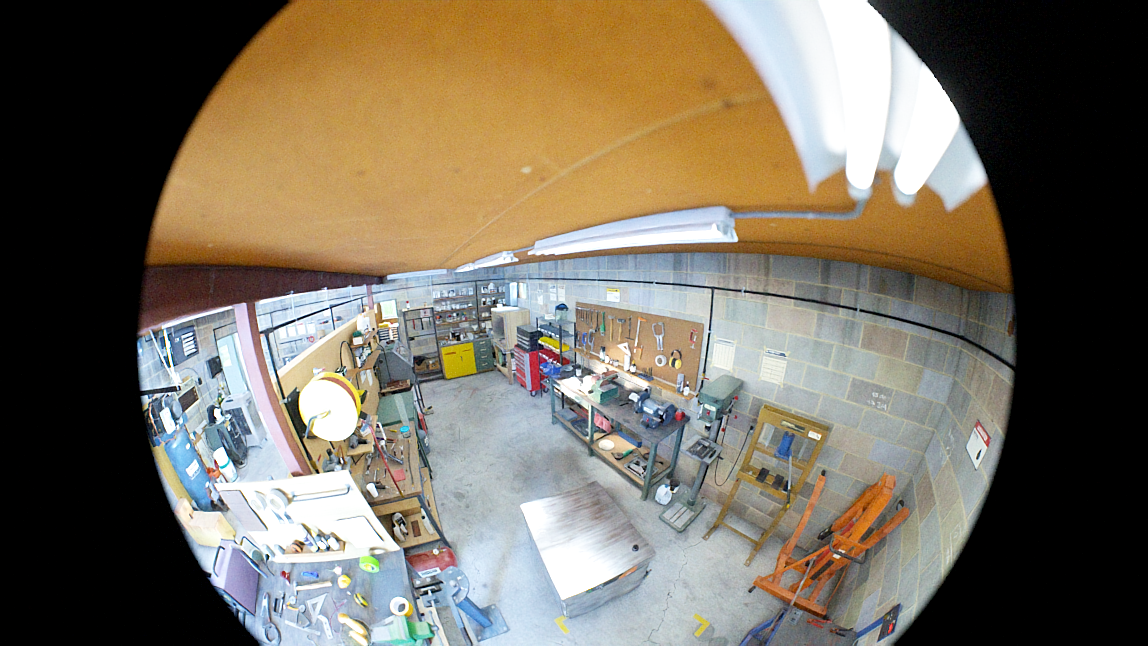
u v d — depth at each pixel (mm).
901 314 734
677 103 202
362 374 2286
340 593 479
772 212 504
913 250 322
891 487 466
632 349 3020
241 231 201
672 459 2614
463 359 5716
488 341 5991
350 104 119
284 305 3196
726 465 2103
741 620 852
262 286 594
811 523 1251
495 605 1212
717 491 2190
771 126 189
